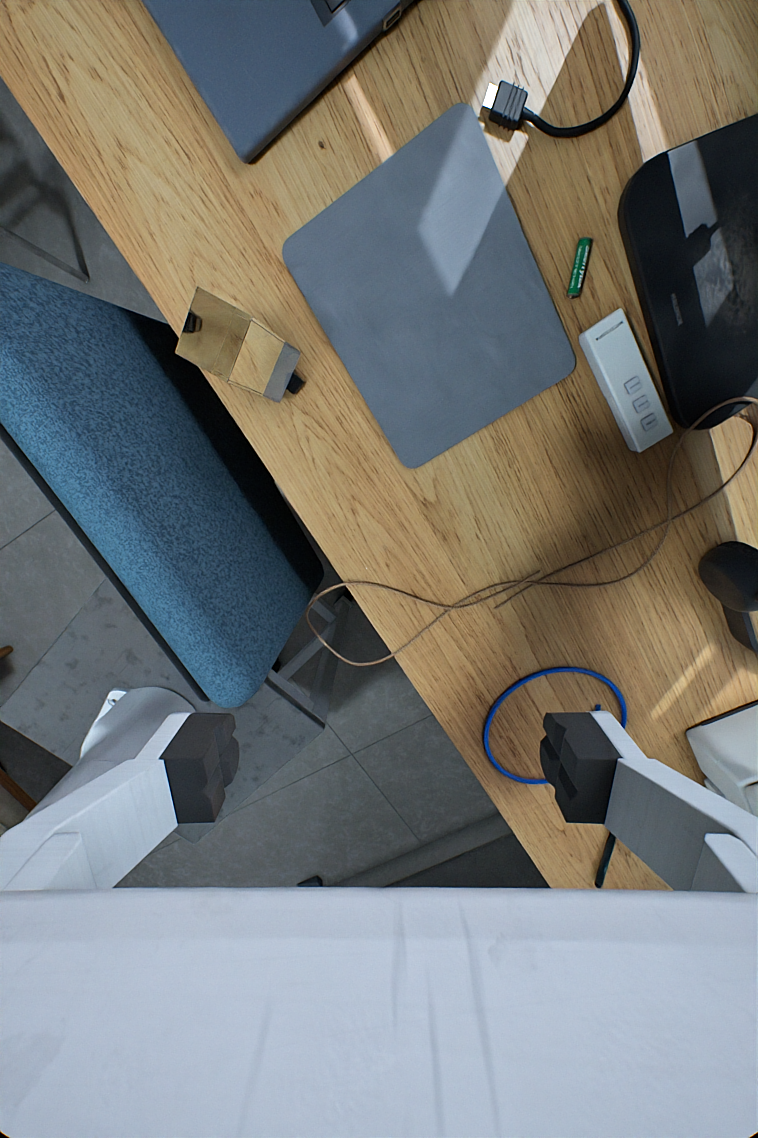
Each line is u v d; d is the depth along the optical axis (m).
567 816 0.088
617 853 0.575
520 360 0.381
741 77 0.322
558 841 0.570
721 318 0.359
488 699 0.499
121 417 0.344
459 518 0.431
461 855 1.480
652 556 0.438
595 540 0.437
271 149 0.338
